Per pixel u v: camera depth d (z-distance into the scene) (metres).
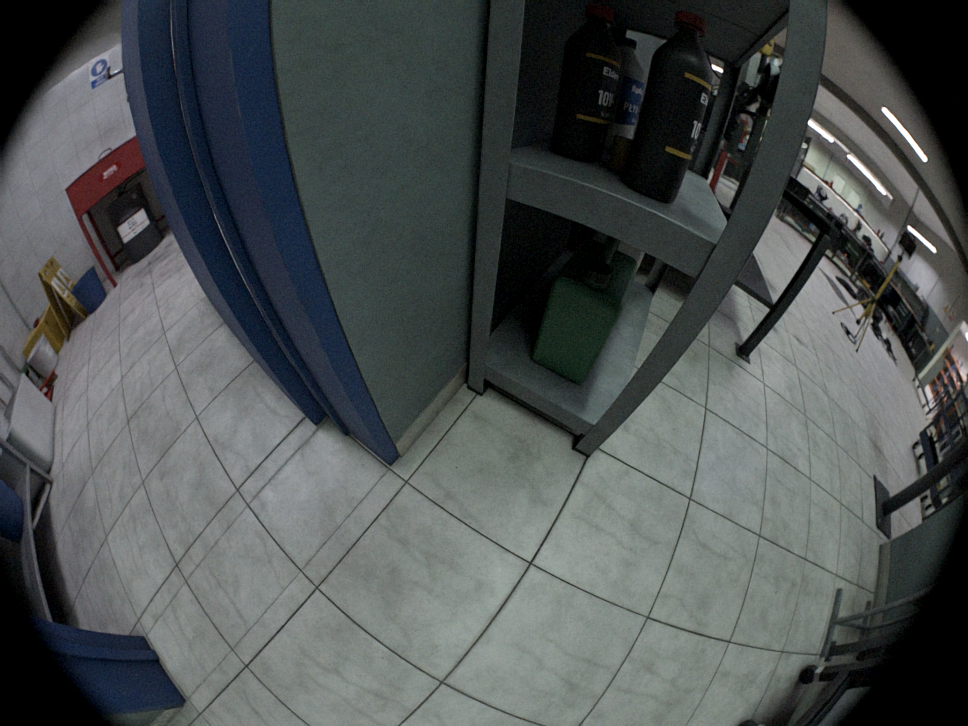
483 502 0.556
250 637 0.307
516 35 0.180
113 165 0.624
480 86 0.259
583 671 0.327
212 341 0.778
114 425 0.517
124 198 0.874
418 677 0.324
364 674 0.314
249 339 0.387
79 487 0.322
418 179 0.279
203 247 0.257
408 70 0.180
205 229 0.248
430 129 0.248
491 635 0.389
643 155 0.247
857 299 1.916
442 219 0.352
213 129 0.132
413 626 0.393
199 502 0.467
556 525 0.527
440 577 0.459
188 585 0.332
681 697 0.231
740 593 0.366
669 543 0.484
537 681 0.322
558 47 0.312
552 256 0.905
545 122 0.427
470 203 0.384
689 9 0.140
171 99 0.112
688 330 0.304
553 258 0.928
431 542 0.501
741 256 0.210
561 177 0.284
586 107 0.280
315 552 0.461
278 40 0.085
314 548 0.465
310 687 0.269
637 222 0.268
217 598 0.340
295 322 0.295
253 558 0.424
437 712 0.275
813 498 0.469
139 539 0.344
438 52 0.186
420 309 0.415
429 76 0.201
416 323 0.424
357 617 0.391
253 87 0.099
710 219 0.276
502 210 0.355
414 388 0.517
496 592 0.444
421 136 0.245
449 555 0.487
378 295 0.324
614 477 0.589
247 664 0.261
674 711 0.208
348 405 0.404
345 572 0.445
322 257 0.232
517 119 0.357
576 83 0.260
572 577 0.459
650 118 0.212
